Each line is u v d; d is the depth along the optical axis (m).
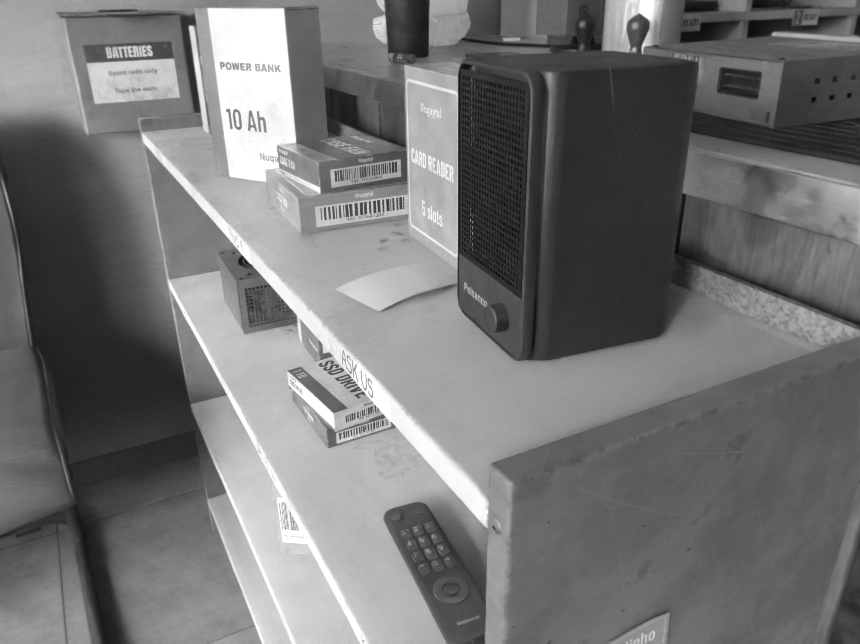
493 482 0.314
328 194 0.672
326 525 0.692
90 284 1.543
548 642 0.356
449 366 0.436
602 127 0.385
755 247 0.532
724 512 0.390
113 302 1.579
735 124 0.586
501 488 0.308
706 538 0.391
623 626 0.384
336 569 0.640
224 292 1.169
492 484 0.315
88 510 1.619
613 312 0.439
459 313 0.507
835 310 0.486
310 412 0.840
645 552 0.368
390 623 0.584
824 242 0.482
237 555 1.343
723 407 0.354
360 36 1.620
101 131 1.326
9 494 0.959
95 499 1.654
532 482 0.306
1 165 1.271
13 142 1.380
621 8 1.128
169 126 1.195
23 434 1.022
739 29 1.602
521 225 0.398
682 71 0.391
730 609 0.436
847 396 0.407
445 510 0.710
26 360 1.276
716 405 0.354
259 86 0.805
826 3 1.799
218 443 1.274
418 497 0.728
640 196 0.413
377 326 0.489
